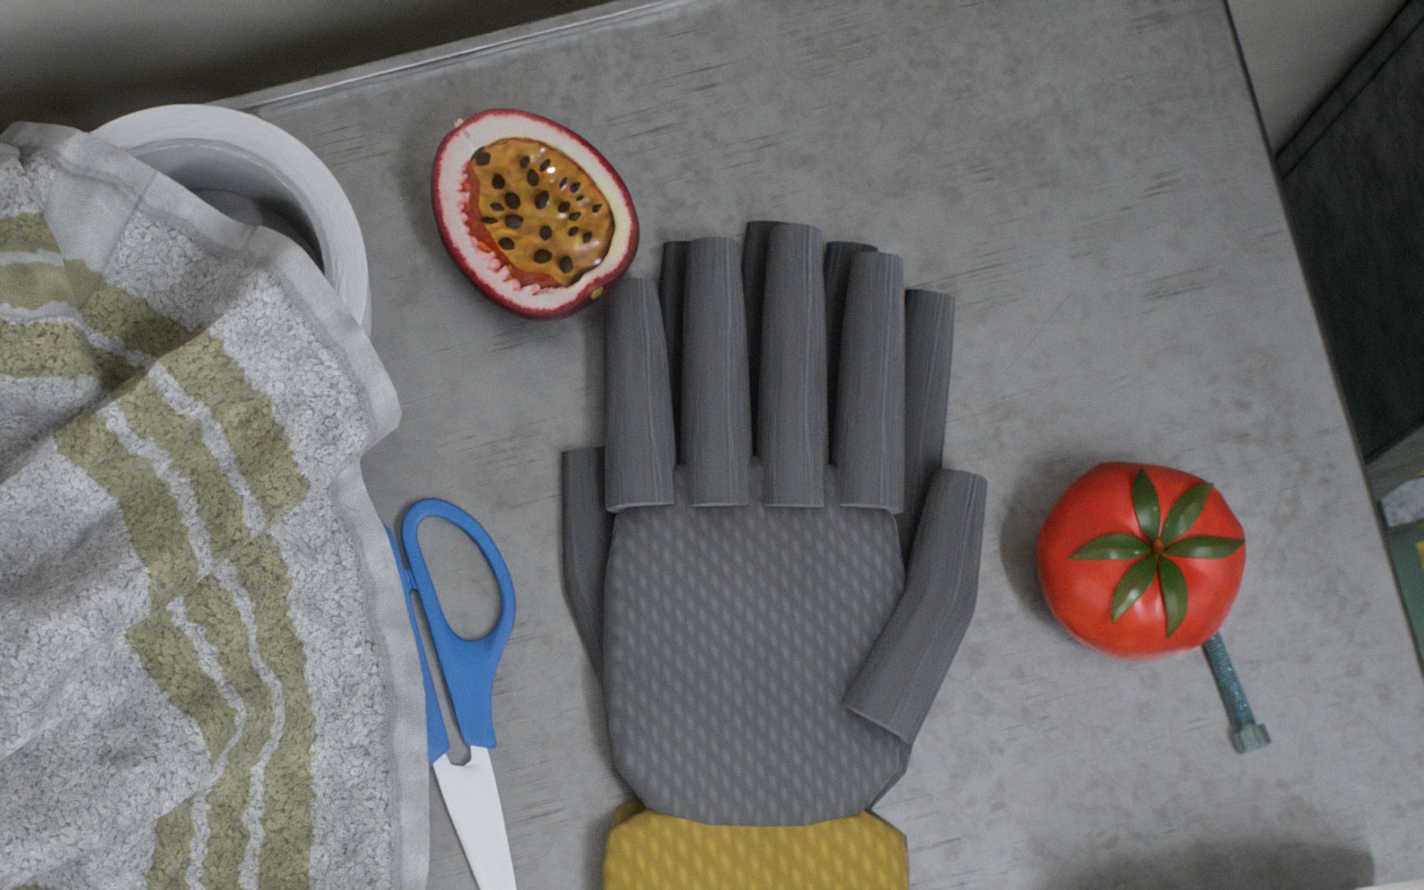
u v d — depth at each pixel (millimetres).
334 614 1050
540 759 1057
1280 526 1066
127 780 1005
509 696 1059
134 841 1024
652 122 1082
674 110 1083
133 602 996
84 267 1020
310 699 1050
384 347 1073
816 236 1058
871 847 1035
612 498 1047
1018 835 1054
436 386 1071
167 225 1028
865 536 1045
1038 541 1041
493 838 1049
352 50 1183
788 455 1044
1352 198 1632
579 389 1071
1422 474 1890
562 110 1083
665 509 1046
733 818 1035
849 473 1044
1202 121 1082
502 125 1052
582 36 1086
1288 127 1679
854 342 1051
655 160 1081
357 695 1049
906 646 1035
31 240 1008
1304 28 1494
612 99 1083
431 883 1052
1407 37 1506
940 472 1049
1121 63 1084
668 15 1086
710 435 1045
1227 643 1061
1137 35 1086
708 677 1039
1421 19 1482
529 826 1054
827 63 1084
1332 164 1649
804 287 1052
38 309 998
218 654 1027
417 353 1073
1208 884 1052
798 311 1050
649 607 1042
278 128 1032
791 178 1080
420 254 1077
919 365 1063
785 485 1043
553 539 1065
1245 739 1049
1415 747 1057
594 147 1051
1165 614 1021
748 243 1071
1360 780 1056
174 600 1025
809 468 1044
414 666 1049
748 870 1034
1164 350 1073
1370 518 1066
